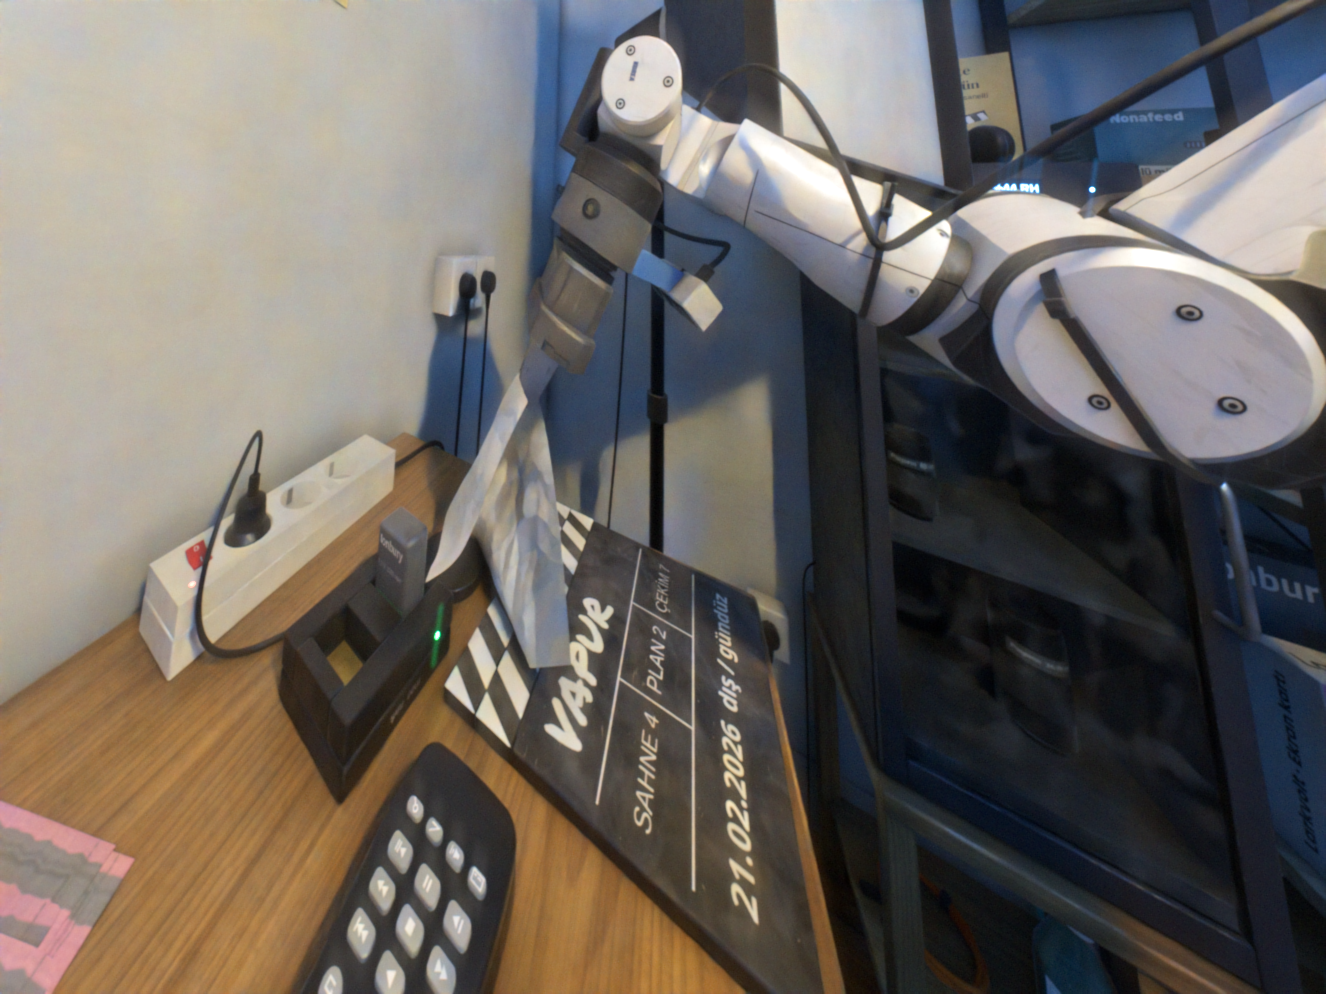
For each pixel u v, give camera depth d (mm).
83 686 229
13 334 233
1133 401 144
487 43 855
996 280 180
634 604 312
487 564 331
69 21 258
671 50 284
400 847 164
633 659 270
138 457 289
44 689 226
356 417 493
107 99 276
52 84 251
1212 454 137
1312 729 423
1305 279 125
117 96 281
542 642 251
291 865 174
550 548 280
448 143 705
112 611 273
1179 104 691
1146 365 145
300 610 291
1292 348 125
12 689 229
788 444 903
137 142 292
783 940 161
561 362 278
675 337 1061
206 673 244
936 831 485
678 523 989
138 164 293
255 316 376
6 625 228
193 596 251
